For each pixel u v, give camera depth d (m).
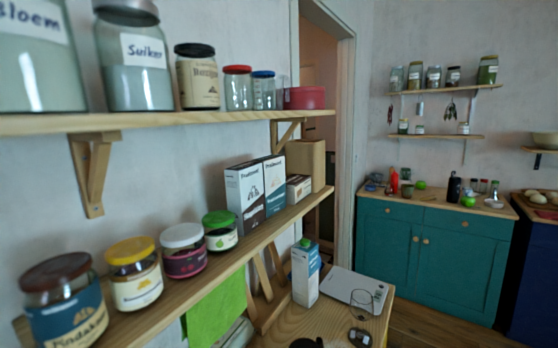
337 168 1.910
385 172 2.217
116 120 0.273
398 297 1.955
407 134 1.978
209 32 0.618
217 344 0.620
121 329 0.334
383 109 2.116
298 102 0.753
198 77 0.419
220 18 0.644
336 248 2.068
